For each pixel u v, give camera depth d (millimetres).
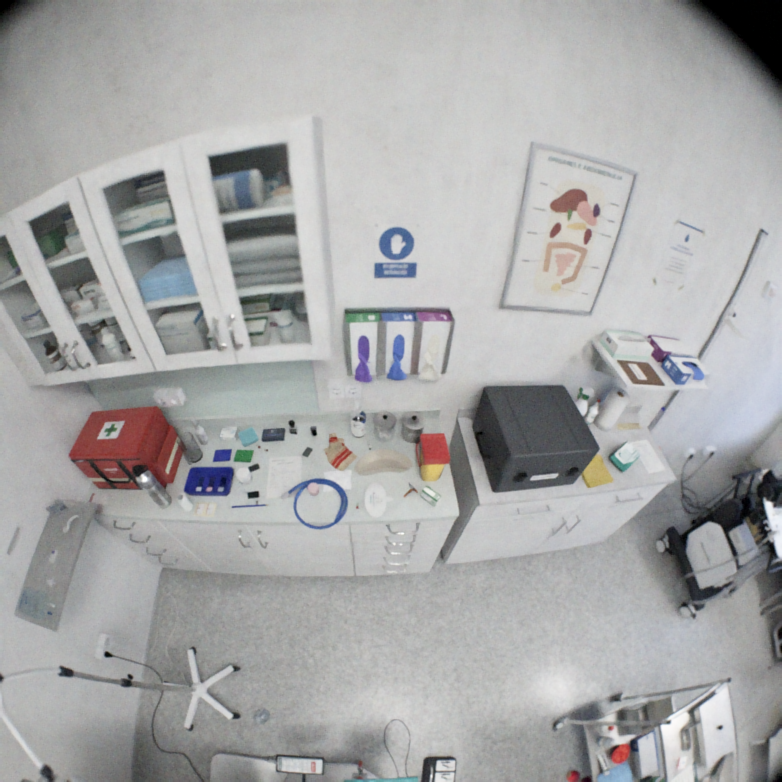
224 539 1517
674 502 2162
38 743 653
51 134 585
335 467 1483
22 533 956
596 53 471
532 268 1074
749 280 922
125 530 1504
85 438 1272
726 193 671
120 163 538
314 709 1496
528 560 2018
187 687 1352
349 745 1359
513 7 422
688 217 807
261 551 1623
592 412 1527
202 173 597
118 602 1510
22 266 666
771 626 1214
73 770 747
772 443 1883
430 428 1619
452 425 1730
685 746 547
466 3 439
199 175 599
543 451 1180
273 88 649
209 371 1421
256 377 1459
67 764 736
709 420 1740
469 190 889
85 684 1079
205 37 496
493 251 1043
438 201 923
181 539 1544
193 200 642
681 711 659
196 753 1271
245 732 1388
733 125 443
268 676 1615
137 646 1580
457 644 1711
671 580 1748
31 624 888
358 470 1449
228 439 1599
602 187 809
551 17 419
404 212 955
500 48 536
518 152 778
